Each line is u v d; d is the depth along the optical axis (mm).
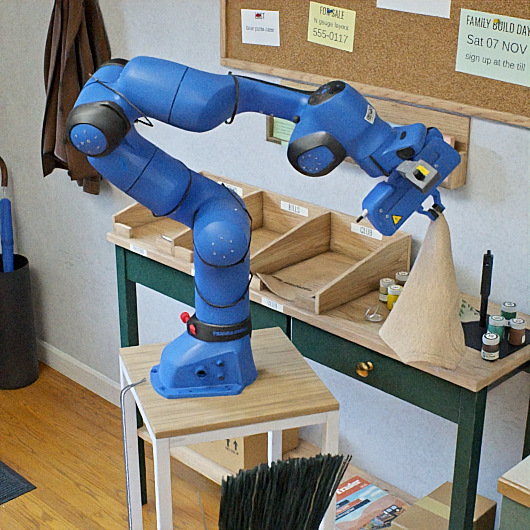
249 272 2032
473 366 2073
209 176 2954
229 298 2010
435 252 1869
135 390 2087
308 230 2598
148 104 1774
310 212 2698
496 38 2181
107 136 1784
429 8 2283
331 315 2304
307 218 2712
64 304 3814
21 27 3526
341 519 2605
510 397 2432
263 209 2826
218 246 1889
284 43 2634
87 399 3759
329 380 2876
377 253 2406
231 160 2923
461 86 2281
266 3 2641
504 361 2094
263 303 2410
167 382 2060
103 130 1777
